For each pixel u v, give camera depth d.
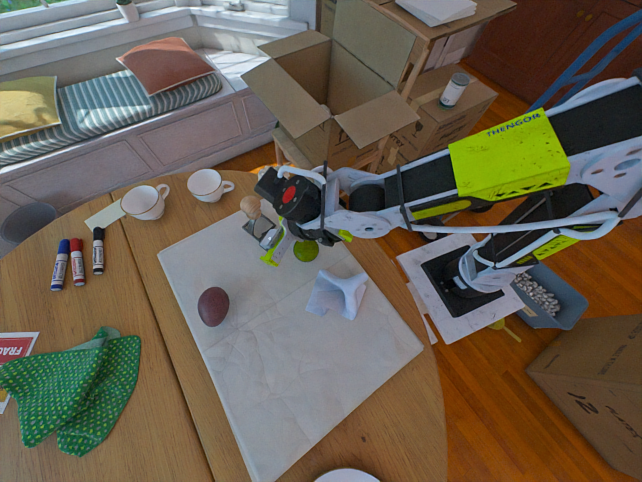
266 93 0.816
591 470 0.991
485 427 1.042
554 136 0.186
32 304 0.488
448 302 0.517
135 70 1.128
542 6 1.691
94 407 0.415
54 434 0.400
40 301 0.491
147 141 1.274
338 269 0.517
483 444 1.016
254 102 1.443
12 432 0.399
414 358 0.466
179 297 0.481
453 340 0.498
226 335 0.453
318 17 1.260
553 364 1.056
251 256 0.524
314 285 0.494
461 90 0.948
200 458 0.392
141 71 1.115
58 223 0.569
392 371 0.436
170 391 0.431
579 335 1.115
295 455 0.380
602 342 0.992
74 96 1.152
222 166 1.630
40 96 1.025
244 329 0.459
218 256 0.522
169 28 1.312
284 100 0.794
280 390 0.418
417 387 0.445
